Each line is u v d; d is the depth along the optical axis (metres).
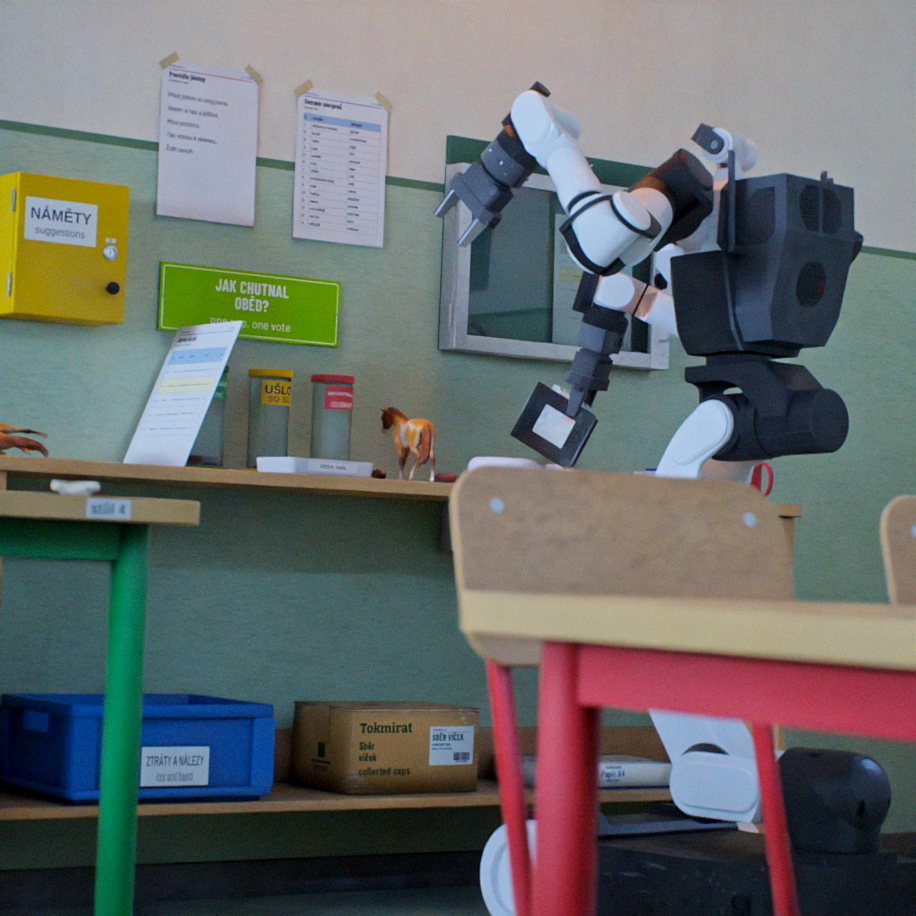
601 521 1.984
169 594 4.731
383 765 4.679
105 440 4.658
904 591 2.255
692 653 1.490
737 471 4.630
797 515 5.172
